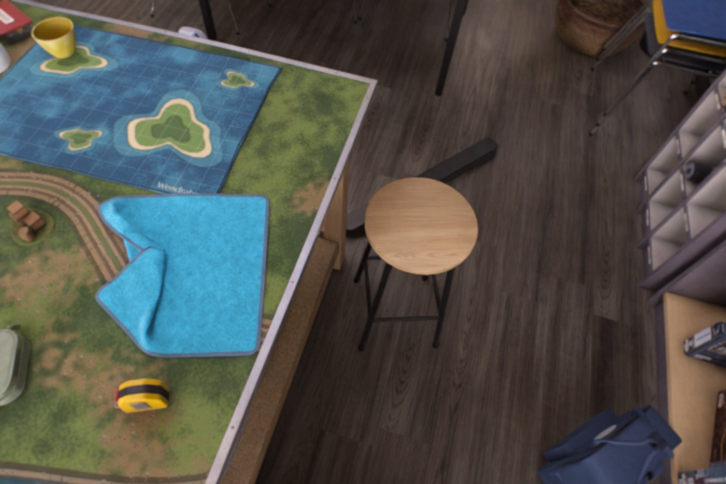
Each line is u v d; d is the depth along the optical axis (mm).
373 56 2694
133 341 852
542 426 1676
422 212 1330
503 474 1589
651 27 2224
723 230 1585
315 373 1735
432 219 1318
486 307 1907
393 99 2520
